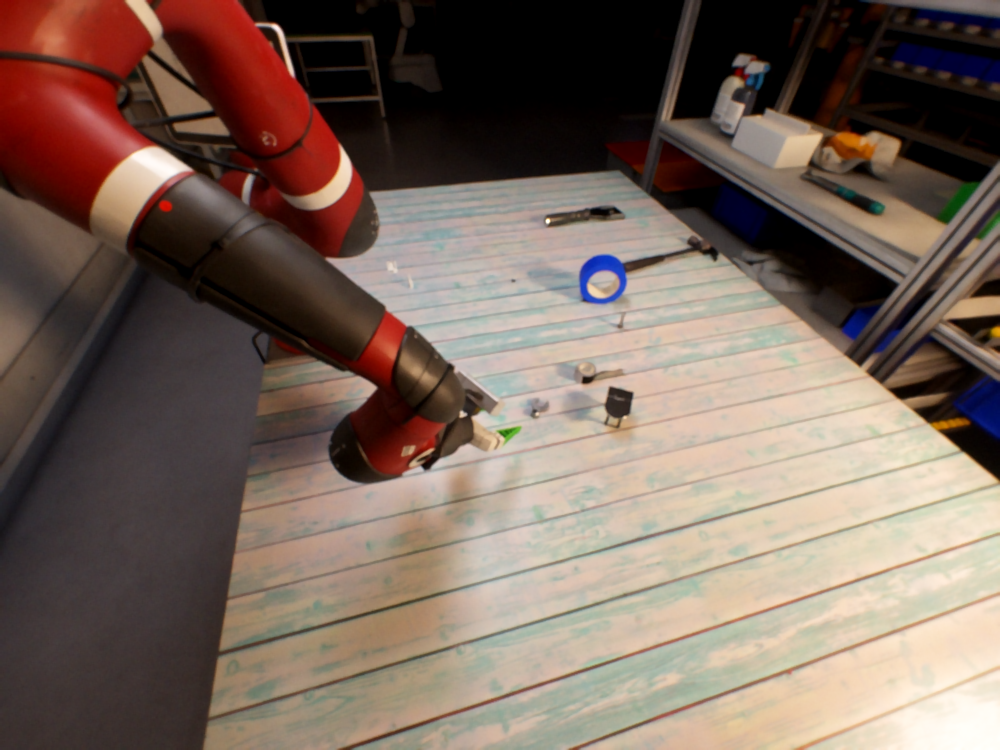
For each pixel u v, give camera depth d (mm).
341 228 645
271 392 884
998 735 517
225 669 550
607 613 603
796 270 1594
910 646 581
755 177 1316
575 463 776
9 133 281
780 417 861
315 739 503
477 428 658
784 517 710
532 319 1070
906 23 2484
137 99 2451
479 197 1572
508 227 1411
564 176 1727
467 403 648
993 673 561
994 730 520
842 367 967
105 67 318
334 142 552
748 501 729
